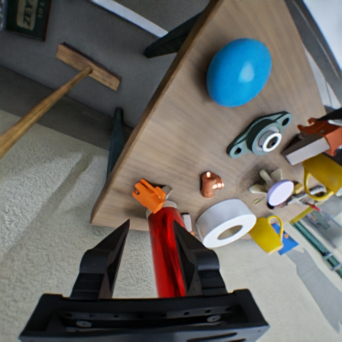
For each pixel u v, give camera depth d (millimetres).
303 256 995
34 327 64
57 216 279
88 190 376
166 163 238
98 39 664
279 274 597
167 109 183
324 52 218
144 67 796
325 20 168
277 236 457
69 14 574
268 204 438
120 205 272
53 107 595
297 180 408
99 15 607
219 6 128
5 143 208
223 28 141
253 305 87
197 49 149
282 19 145
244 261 528
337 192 267
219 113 205
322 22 169
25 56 618
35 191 289
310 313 490
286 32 155
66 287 204
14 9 359
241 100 146
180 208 331
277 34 155
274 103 217
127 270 278
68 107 677
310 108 243
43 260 212
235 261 498
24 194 270
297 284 617
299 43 167
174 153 229
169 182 268
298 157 161
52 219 269
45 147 398
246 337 79
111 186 238
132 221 315
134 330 63
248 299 91
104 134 678
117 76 756
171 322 93
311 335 395
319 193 523
